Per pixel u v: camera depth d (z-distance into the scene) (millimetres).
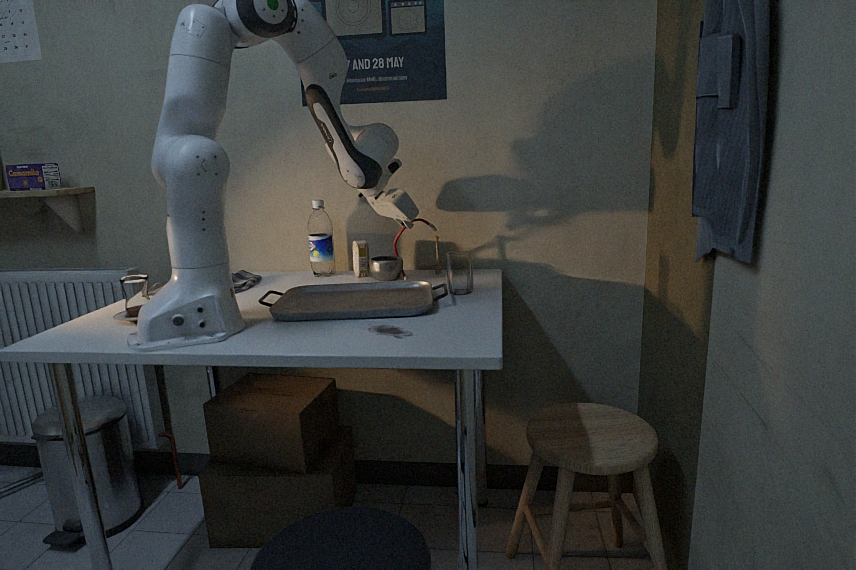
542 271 1634
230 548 1577
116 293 1711
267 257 1728
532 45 1495
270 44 1578
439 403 1772
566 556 1500
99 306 1729
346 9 1530
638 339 1646
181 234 1047
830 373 686
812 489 725
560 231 1601
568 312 1653
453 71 1535
